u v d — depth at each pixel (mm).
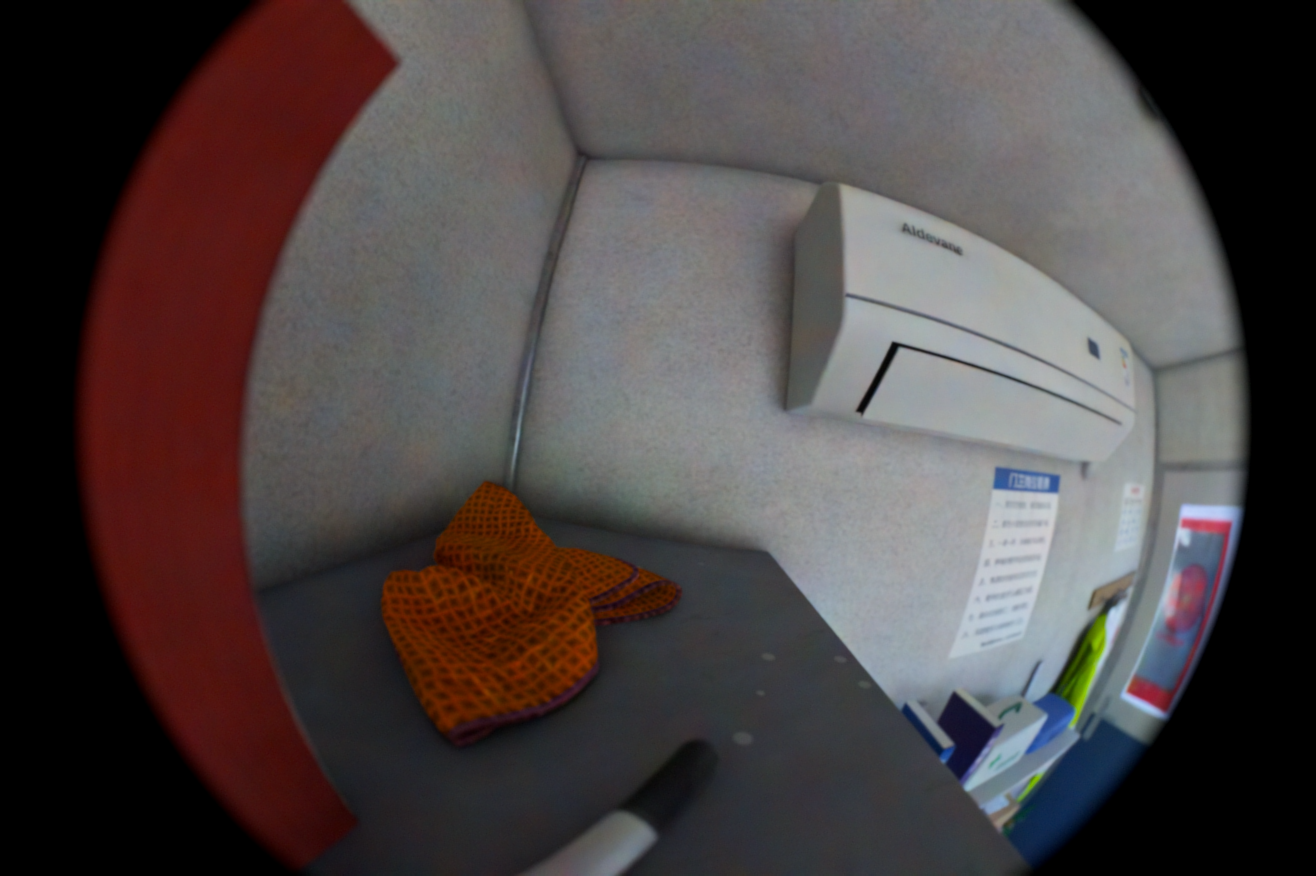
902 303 300
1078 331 276
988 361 294
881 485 469
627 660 179
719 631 228
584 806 72
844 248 306
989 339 286
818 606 461
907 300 300
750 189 511
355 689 87
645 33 262
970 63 153
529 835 52
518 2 189
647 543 441
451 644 147
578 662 152
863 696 142
